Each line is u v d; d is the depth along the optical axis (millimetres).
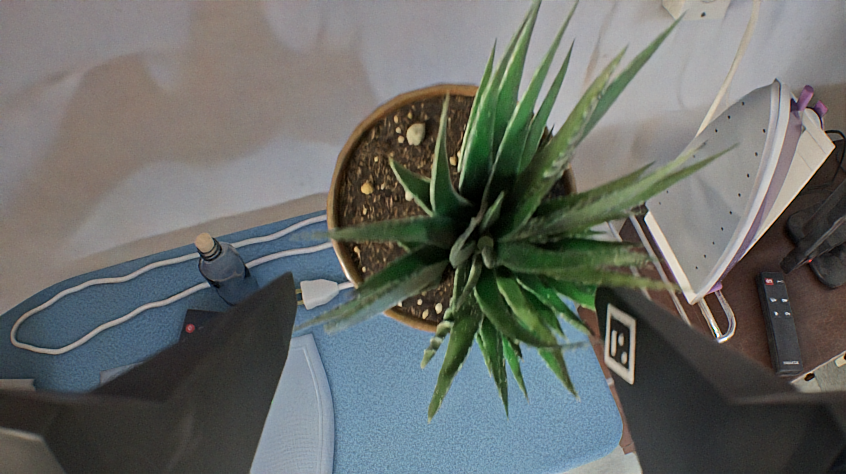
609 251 146
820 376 1241
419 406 439
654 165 785
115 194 519
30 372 453
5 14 310
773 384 72
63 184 478
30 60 350
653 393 94
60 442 50
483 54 507
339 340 472
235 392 96
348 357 464
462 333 142
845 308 662
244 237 534
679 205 453
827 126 835
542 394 440
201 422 84
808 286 686
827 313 660
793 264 617
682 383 83
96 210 528
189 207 576
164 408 73
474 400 440
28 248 537
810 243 575
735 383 74
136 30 370
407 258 133
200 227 613
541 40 509
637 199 137
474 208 158
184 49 403
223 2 379
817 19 563
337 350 467
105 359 463
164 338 475
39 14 321
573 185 174
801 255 597
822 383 1229
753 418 63
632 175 120
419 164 179
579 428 423
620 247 130
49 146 431
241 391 98
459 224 156
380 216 181
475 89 174
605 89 127
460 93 176
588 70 564
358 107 525
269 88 470
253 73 450
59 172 463
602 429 421
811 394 61
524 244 151
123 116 438
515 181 147
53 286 509
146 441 68
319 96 497
